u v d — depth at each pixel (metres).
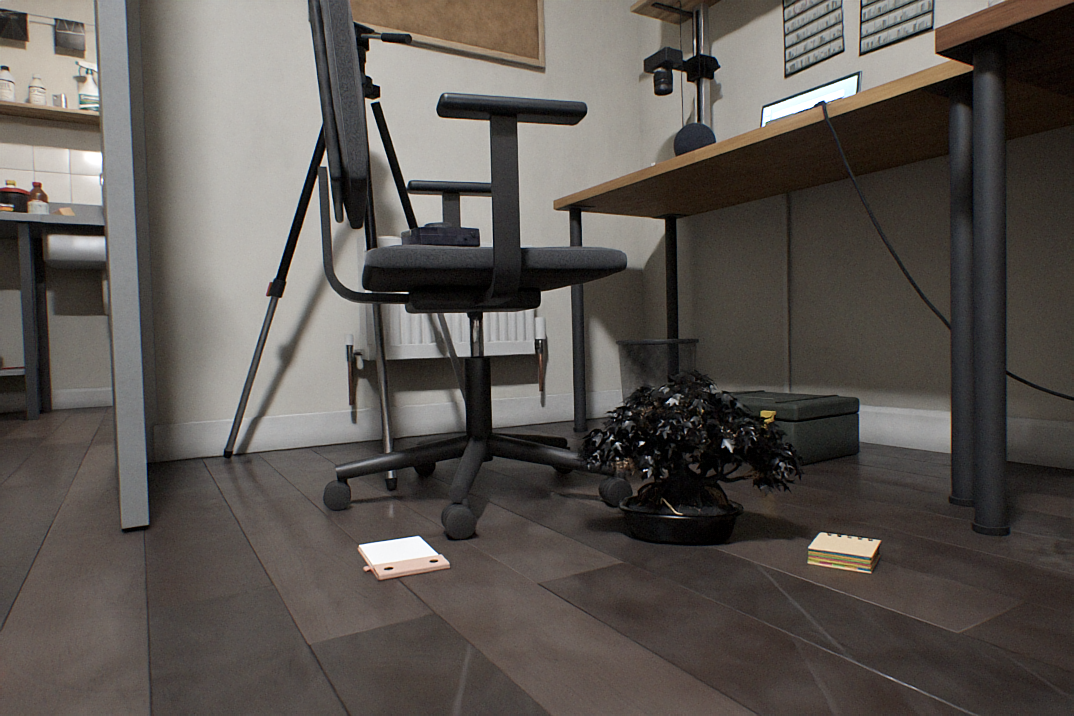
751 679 0.604
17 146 3.419
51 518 1.243
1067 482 1.323
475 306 1.235
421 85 2.183
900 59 1.736
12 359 3.427
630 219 2.615
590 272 1.157
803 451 1.547
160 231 1.822
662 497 1.016
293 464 1.734
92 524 1.193
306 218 2.011
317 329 2.032
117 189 1.116
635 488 1.364
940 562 0.891
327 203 1.214
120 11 1.115
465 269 1.089
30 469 1.759
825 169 1.748
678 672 0.620
